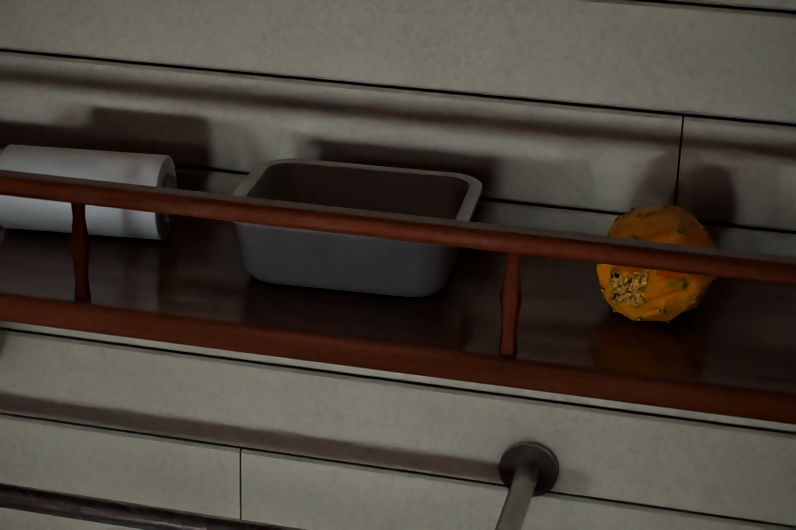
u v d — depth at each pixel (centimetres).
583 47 105.0
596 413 114.0
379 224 91.3
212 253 105.0
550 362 91.9
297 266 99.2
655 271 93.6
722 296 100.9
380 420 118.1
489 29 106.0
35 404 124.6
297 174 107.3
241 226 98.9
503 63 106.6
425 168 110.4
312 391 118.6
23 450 126.4
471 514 119.2
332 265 98.7
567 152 107.7
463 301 99.2
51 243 105.9
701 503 114.6
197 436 122.2
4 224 106.4
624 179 107.5
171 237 107.3
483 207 110.5
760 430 111.8
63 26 112.9
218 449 122.3
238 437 121.4
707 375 90.9
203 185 114.7
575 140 107.3
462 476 118.2
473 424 116.5
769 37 102.0
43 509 110.0
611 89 105.5
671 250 88.2
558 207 109.7
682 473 114.1
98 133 115.2
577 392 91.8
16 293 98.6
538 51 105.7
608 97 105.8
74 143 115.9
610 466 115.2
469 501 118.9
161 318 96.4
